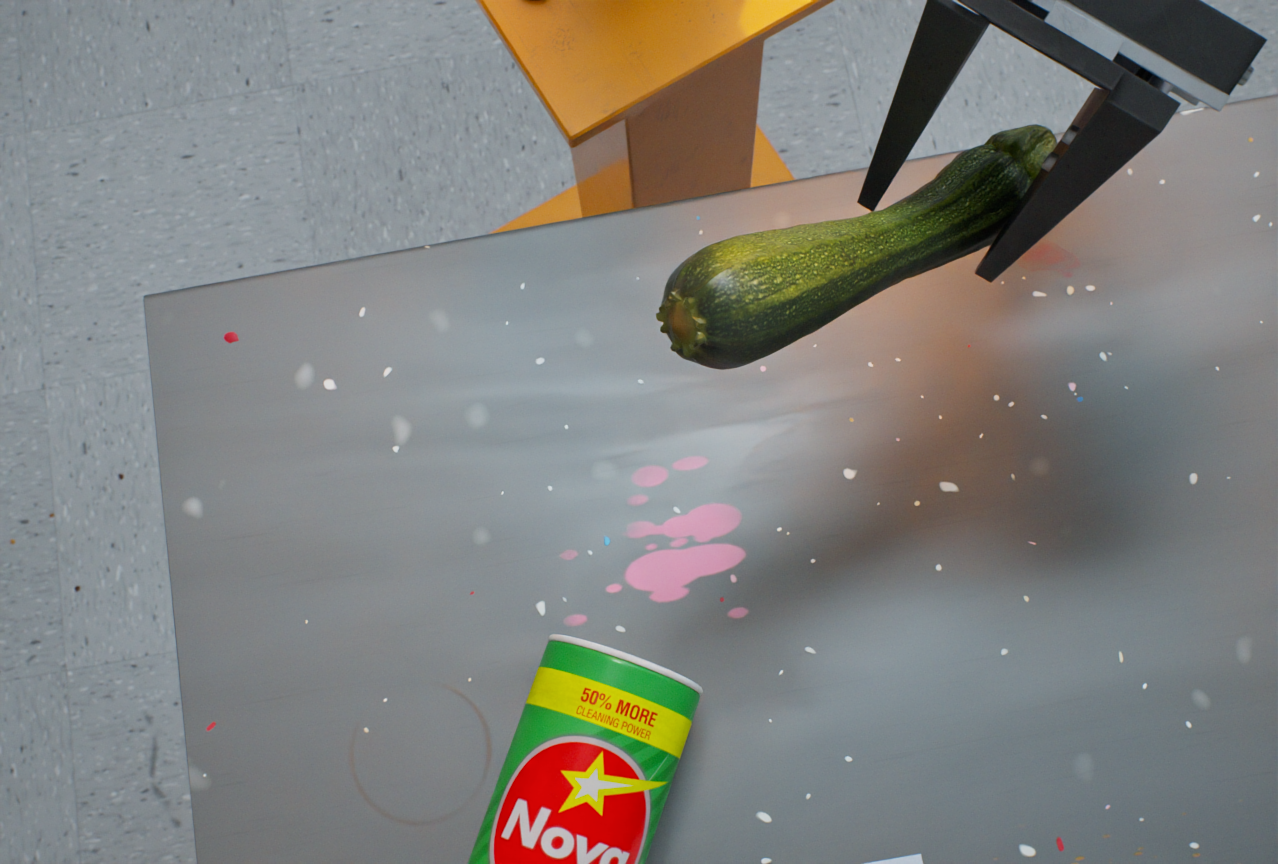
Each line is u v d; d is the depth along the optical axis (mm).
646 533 678
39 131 1739
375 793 656
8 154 1733
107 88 1748
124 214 1707
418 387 702
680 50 782
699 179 1090
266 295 717
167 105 1739
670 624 668
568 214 1667
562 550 679
